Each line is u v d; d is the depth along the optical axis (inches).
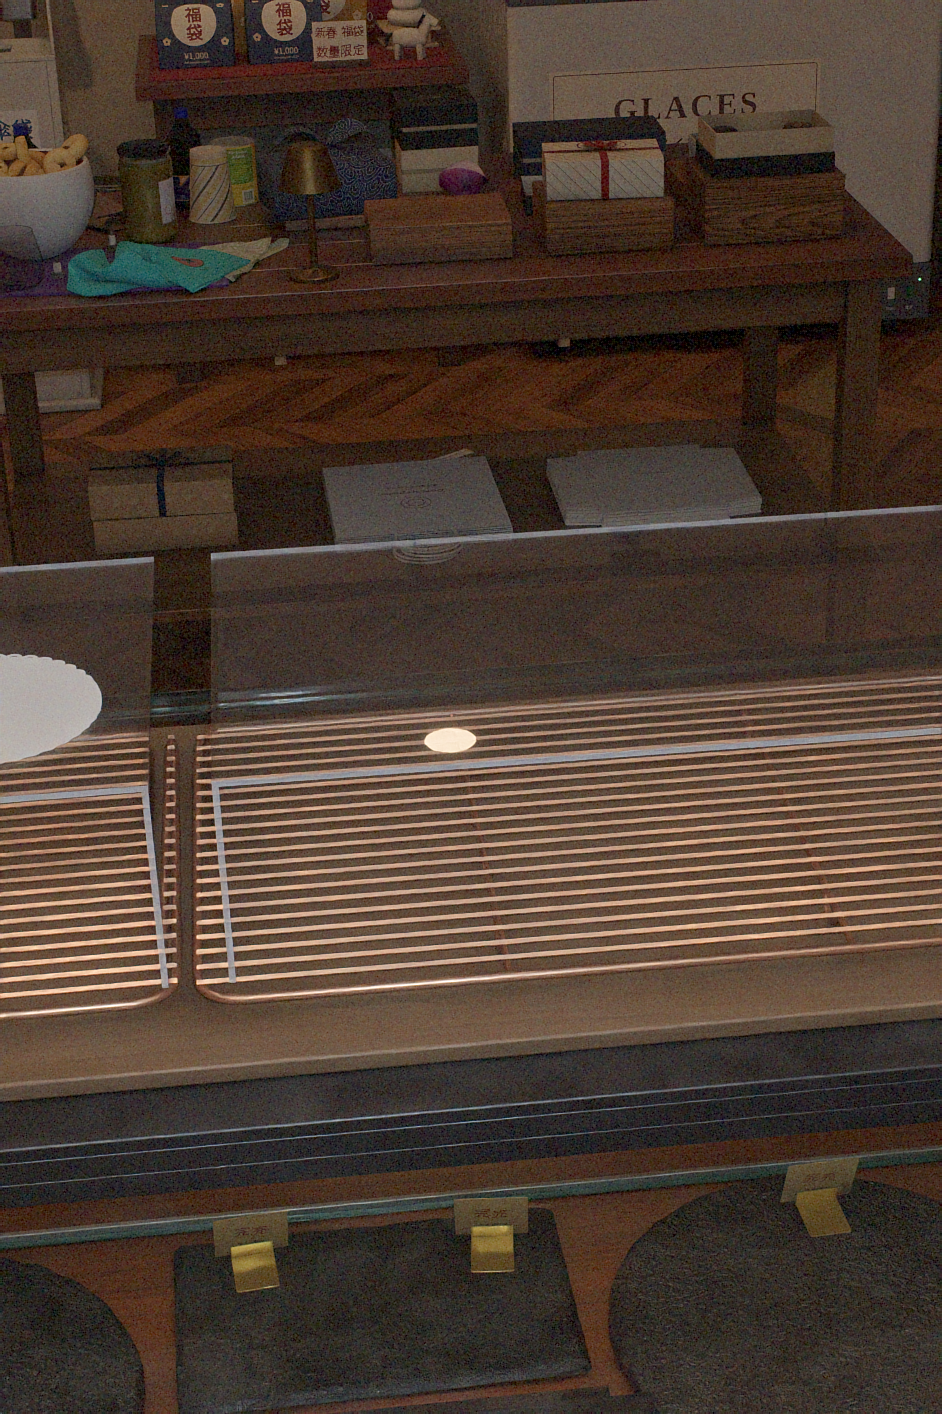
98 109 227.60
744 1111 40.87
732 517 157.92
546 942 44.04
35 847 47.85
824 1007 41.84
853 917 44.50
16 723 41.94
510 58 205.16
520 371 216.09
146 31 224.83
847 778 48.15
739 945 43.75
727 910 43.78
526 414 205.53
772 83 208.24
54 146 200.42
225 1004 42.50
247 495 164.27
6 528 143.06
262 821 48.53
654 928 43.22
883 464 192.04
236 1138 39.89
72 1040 41.63
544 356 219.80
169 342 139.65
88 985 43.20
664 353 219.52
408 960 43.63
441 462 165.99
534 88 206.15
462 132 155.81
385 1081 40.90
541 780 48.55
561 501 158.20
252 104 205.97
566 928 44.46
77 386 210.08
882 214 214.76
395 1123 40.12
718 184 141.63
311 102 206.45
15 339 138.54
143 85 202.29
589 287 138.89
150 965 42.60
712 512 156.95
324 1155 40.31
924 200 214.60
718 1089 40.55
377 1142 40.30
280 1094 40.66
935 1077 40.95
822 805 47.18
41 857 47.47
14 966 42.83
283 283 138.86
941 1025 41.91
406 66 205.68
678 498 158.04
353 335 140.71
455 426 203.32
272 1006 42.40
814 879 45.79
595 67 205.92
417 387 212.92
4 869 45.95
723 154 141.62
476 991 42.64
